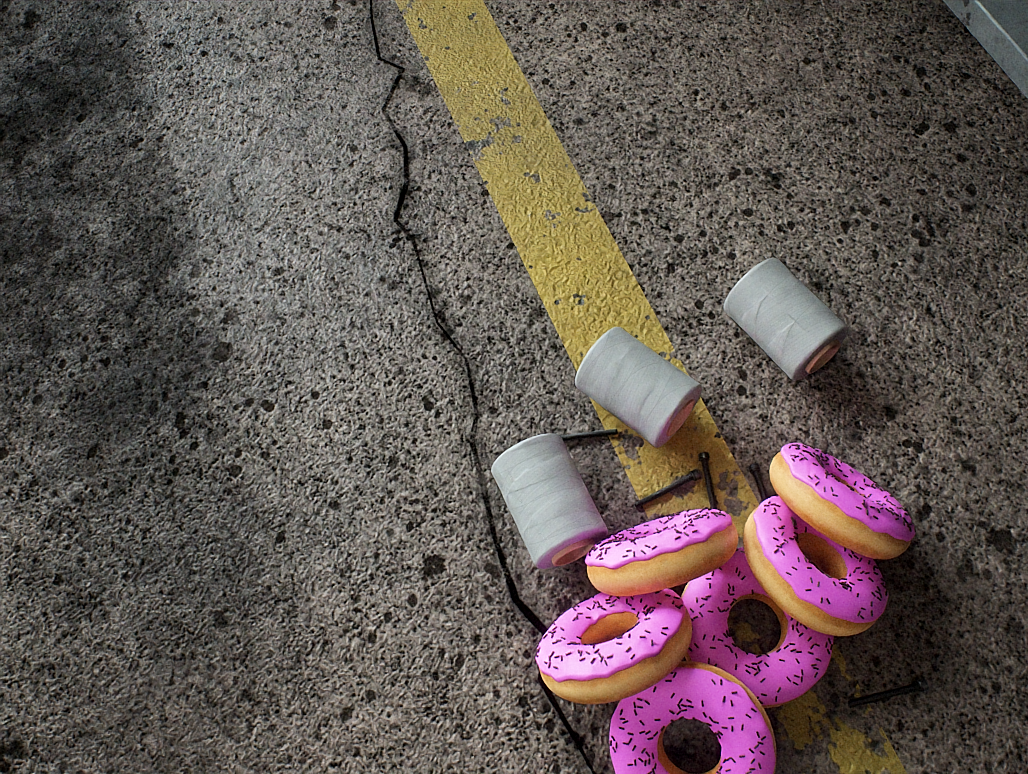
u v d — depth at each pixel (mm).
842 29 872
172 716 641
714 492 687
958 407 704
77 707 647
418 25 906
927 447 692
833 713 617
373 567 678
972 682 621
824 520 587
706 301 756
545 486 635
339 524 693
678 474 694
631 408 669
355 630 659
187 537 696
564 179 816
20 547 700
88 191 842
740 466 695
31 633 671
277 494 706
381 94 870
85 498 714
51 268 808
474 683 639
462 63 881
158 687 650
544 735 622
